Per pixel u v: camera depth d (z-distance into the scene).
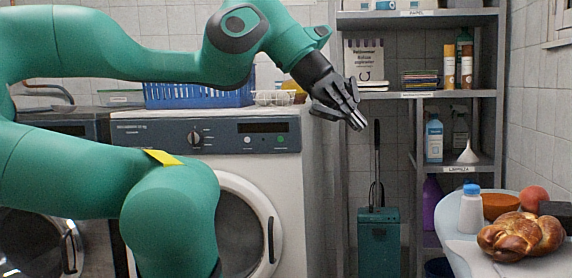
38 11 0.620
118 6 2.276
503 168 1.940
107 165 0.583
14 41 0.598
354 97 0.840
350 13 1.798
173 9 2.272
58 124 1.637
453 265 0.867
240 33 0.738
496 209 1.040
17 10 0.612
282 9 0.805
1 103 0.598
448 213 1.157
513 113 1.789
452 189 2.399
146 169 0.621
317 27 0.836
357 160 2.382
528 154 1.625
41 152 0.539
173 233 0.510
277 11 0.795
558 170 1.364
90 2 2.275
